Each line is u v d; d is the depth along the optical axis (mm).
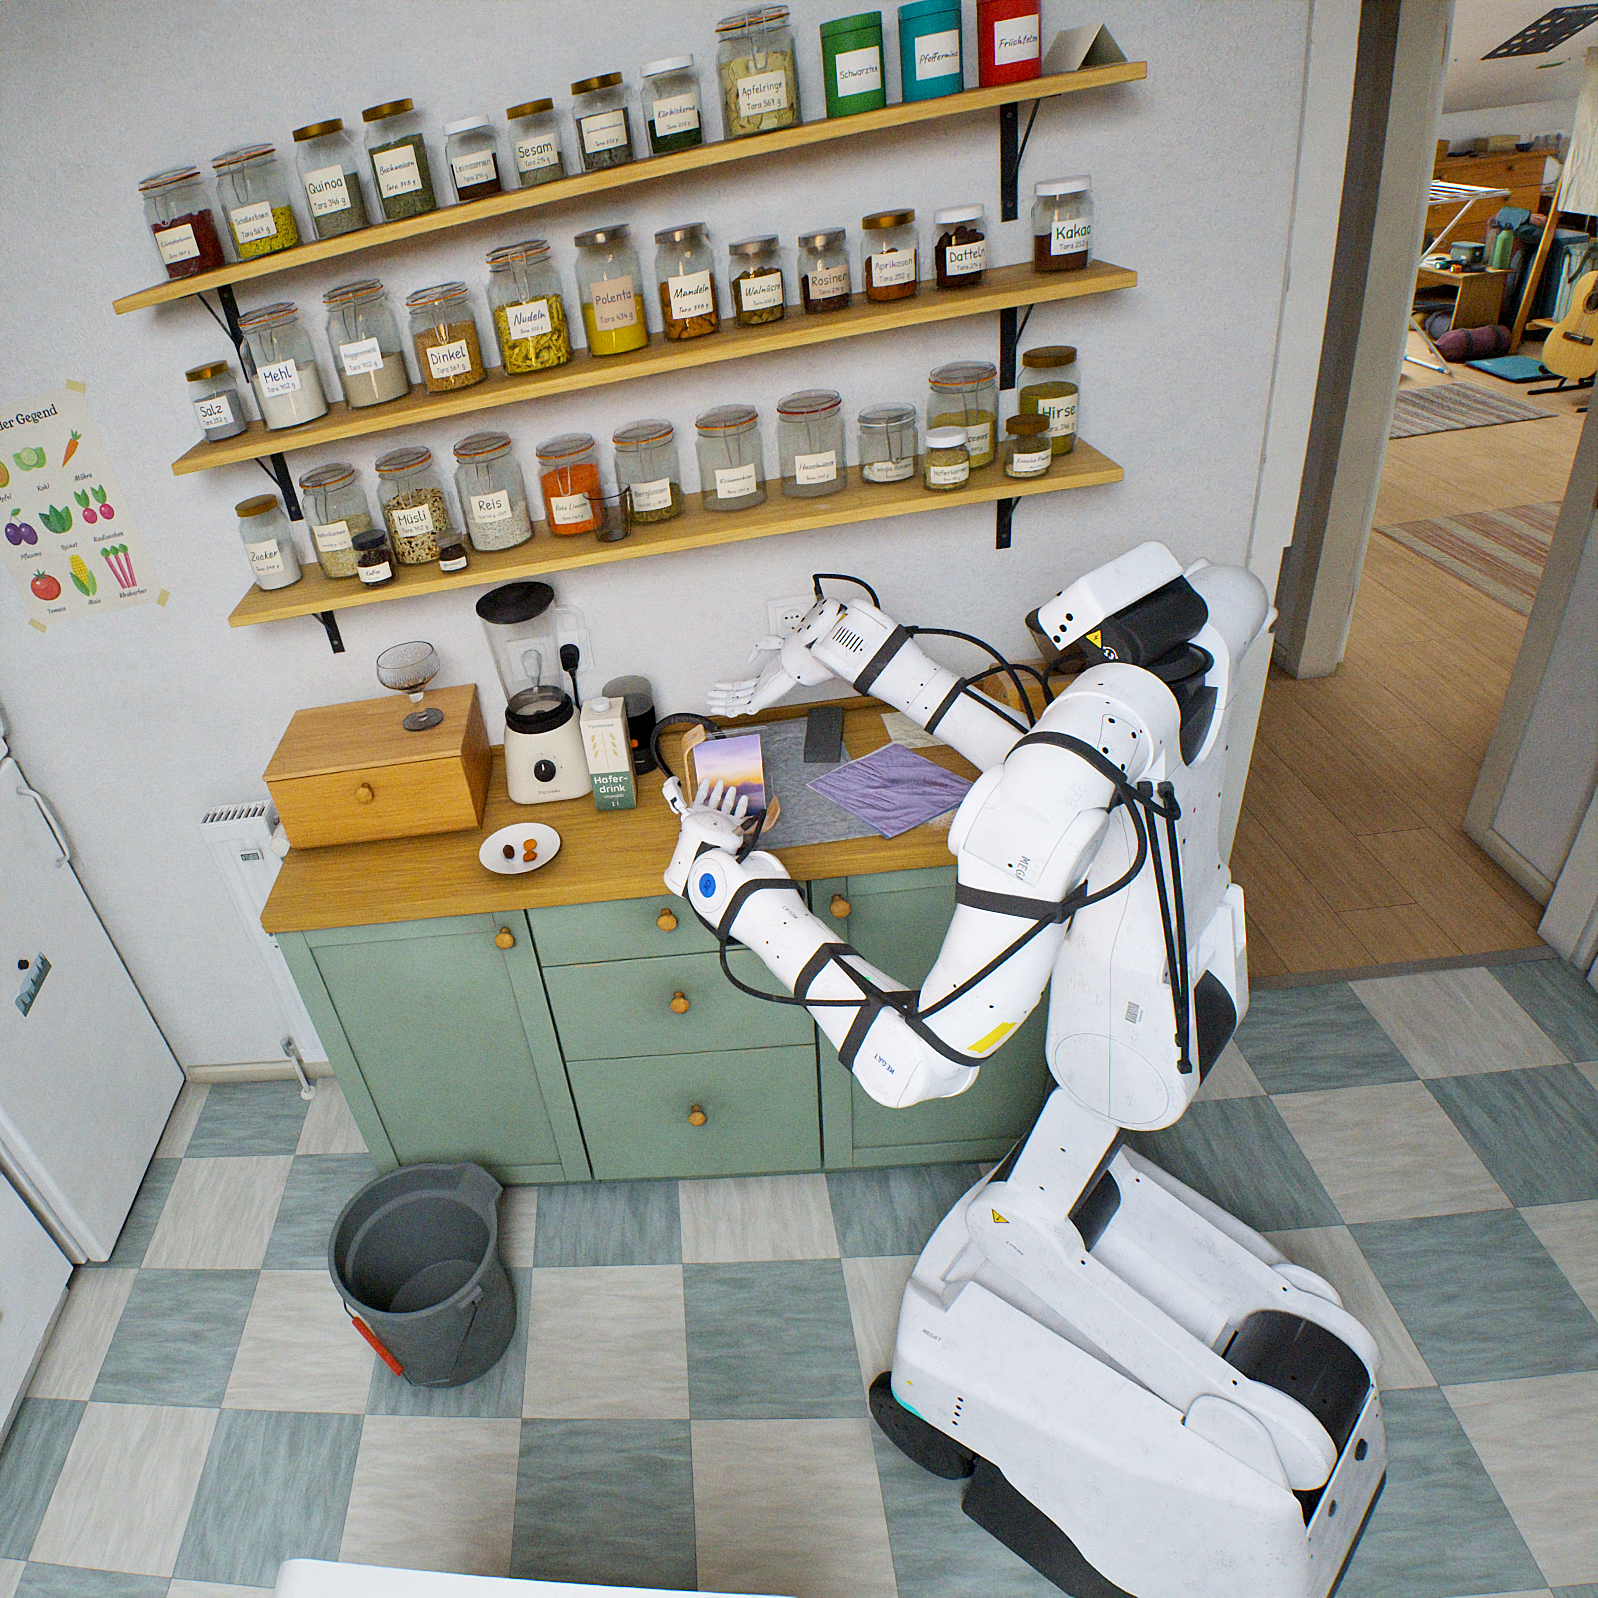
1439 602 3233
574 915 1706
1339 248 2550
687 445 1676
